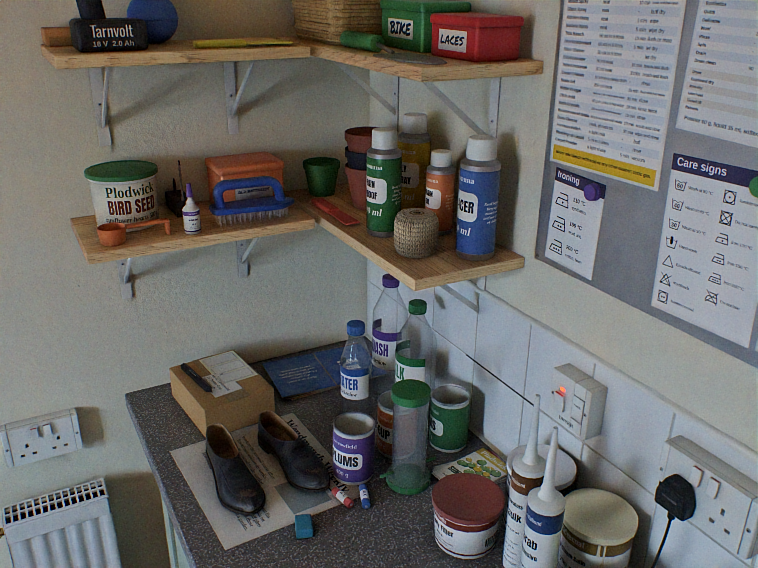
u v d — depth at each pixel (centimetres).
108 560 158.9
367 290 177.9
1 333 139.8
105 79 120.7
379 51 117.5
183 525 119.4
